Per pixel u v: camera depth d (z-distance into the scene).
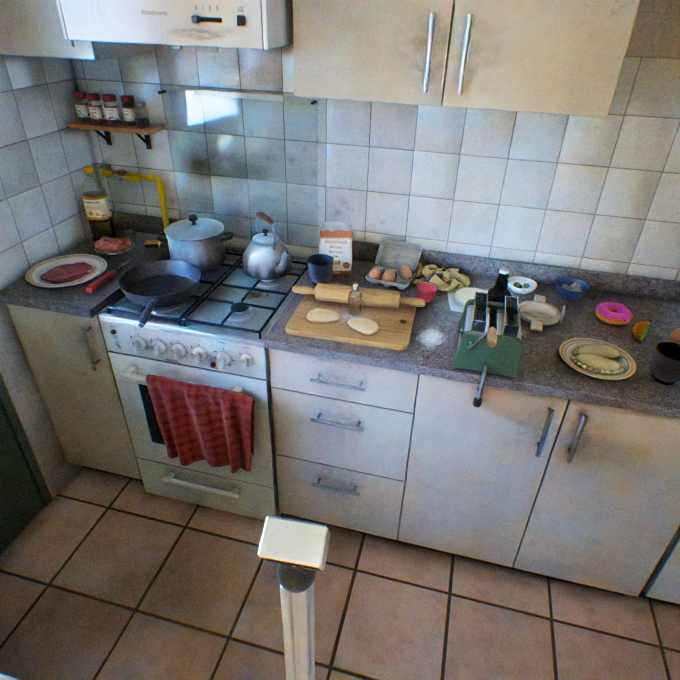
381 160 1.759
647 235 1.671
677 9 1.364
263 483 1.872
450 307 1.666
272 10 1.226
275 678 1.574
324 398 1.596
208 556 1.909
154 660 1.608
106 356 1.744
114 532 1.985
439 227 1.830
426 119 1.656
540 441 1.430
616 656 1.649
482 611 1.761
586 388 1.340
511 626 1.721
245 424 1.643
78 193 1.980
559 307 1.692
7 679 0.758
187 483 1.928
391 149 1.732
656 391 1.336
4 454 1.838
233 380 1.641
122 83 1.848
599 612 1.767
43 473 2.035
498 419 1.471
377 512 1.812
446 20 1.225
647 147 1.543
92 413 1.924
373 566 1.891
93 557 1.895
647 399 1.309
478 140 1.650
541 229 1.746
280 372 1.585
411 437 1.592
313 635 0.423
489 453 1.545
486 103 1.295
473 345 1.299
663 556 1.625
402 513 1.782
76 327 1.707
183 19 1.248
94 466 2.102
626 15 1.136
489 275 1.855
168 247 2.019
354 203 1.863
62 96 1.833
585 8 1.148
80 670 1.580
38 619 1.705
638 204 1.630
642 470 1.438
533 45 1.207
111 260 1.910
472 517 1.705
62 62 1.809
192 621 1.711
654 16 1.383
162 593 1.788
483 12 1.198
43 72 1.739
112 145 1.985
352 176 1.813
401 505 1.765
